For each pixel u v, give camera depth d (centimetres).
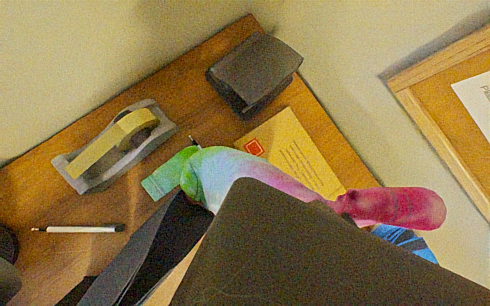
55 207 32.6
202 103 37.0
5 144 29.3
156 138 31.1
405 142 43.0
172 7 27.7
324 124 39.9
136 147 30.3
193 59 37.5
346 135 56.5
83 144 33.9
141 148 30.7
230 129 37.3
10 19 17.8
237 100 36.3
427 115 34.2
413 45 31.6
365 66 39.9
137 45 29.4
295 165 37.1
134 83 36.3
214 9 33.3
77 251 32.5
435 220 7.5
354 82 44.1
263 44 33.9
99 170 31.8
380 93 40.8
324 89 52.5
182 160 35.4
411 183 48.5
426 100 33.3
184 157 35.3
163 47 33.2
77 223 32.8
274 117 37.3
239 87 31.4
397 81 34.2
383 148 48.8
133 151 30.9
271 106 38.8
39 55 21.9
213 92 37.5
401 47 33.0
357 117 49.4
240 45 34.9
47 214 32.3
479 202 35.6
